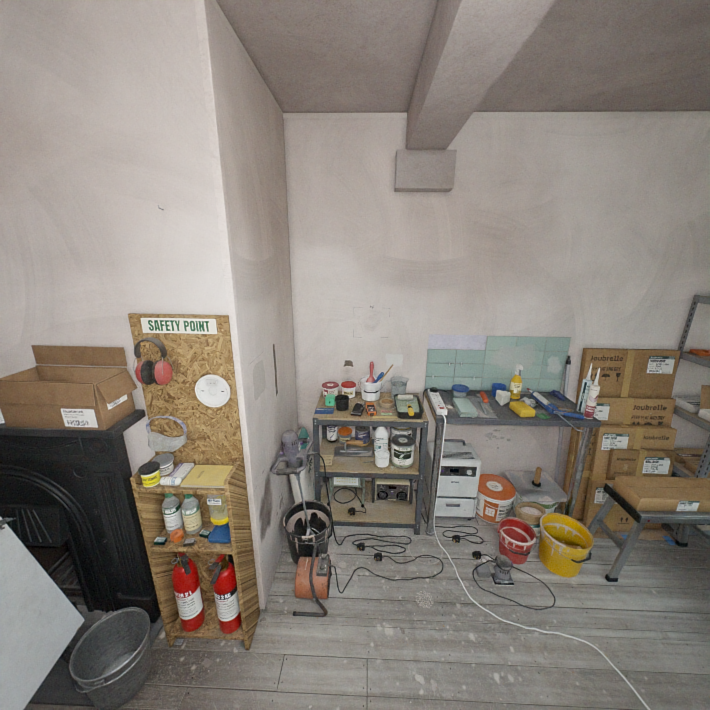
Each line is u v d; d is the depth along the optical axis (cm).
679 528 214.9
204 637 156.5
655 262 208.5
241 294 133.7
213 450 144.7
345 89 163.9
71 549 161.8
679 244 204.9
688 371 228.4
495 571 193.7
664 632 167.6
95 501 154.1
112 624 151.0
